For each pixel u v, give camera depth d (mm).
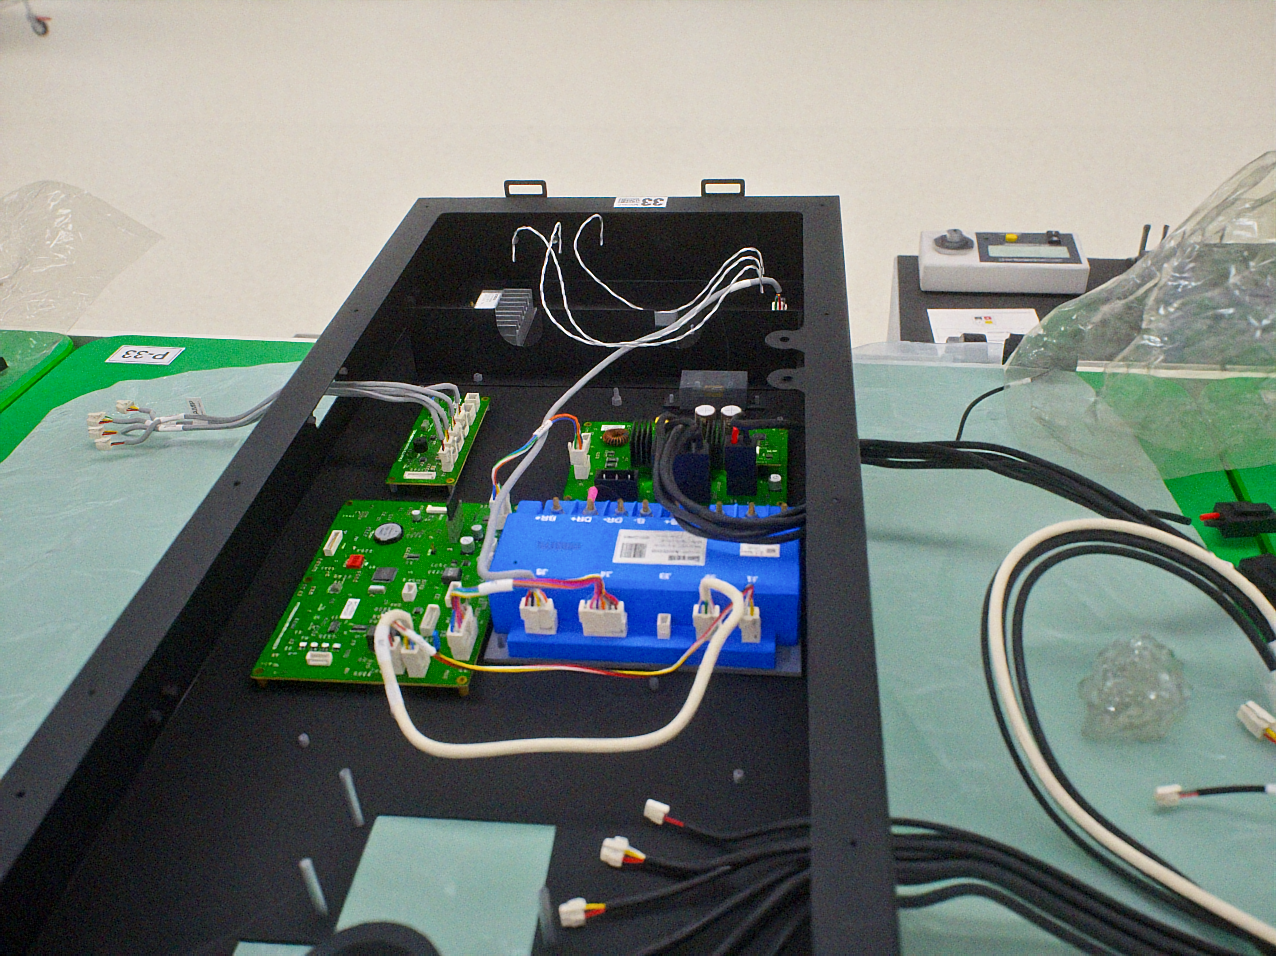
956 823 657
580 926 611
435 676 754
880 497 915
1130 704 724
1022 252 1665
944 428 986
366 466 984
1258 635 704
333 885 640
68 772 590
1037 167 3633
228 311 3073
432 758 712
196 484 974
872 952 485
